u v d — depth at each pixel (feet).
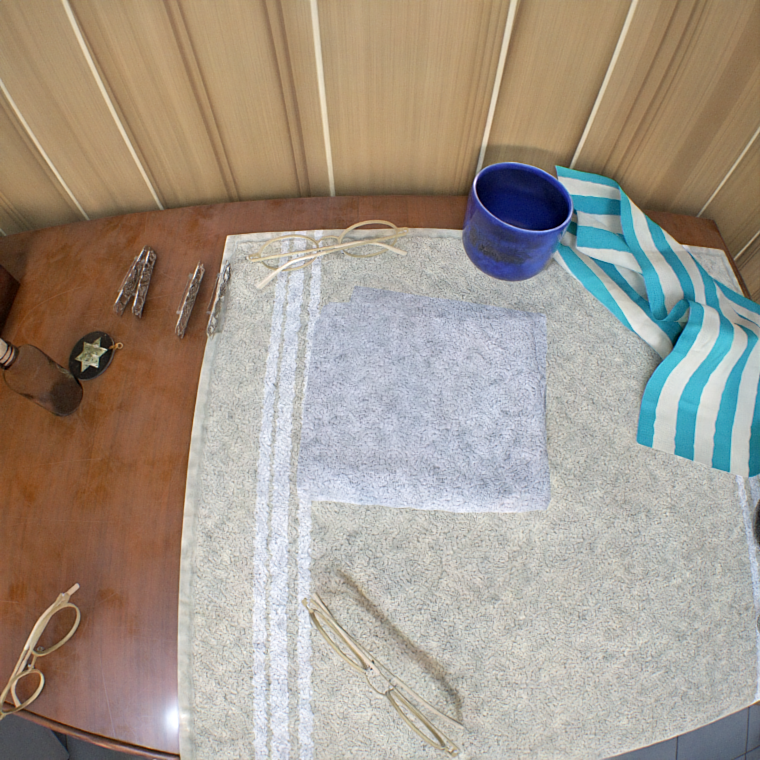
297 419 1.076
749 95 0.956
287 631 0.862
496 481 0.961
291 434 1.060
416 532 0.961
